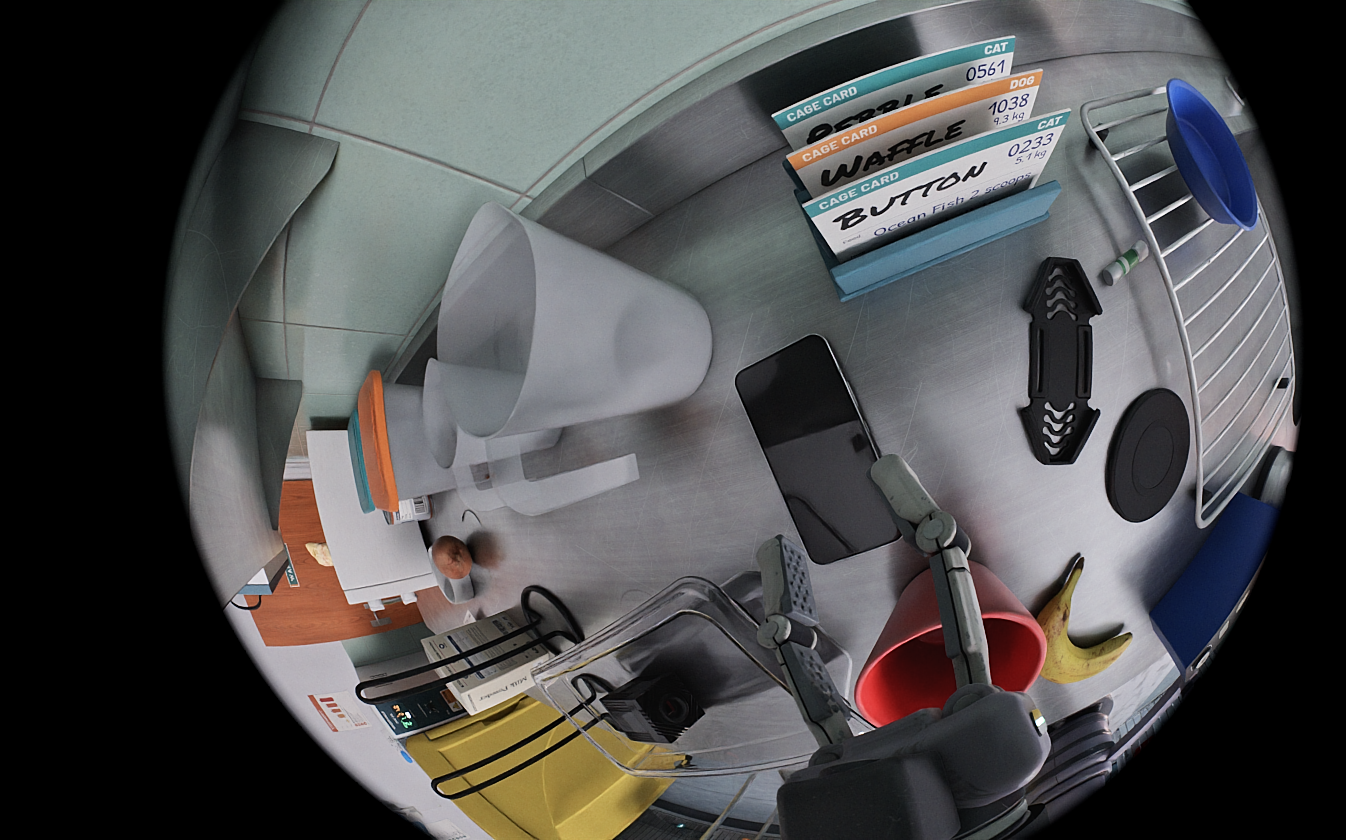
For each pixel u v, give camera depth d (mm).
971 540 203
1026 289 200
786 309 271
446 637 310
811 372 251
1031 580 176
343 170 131
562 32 141
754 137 257
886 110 168
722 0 152
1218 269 97
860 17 164
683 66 198
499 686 290
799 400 253
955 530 81
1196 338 119
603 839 407
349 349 323
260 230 62
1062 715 112
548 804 366
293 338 225
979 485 206
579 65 170
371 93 101
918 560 218
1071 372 179
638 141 227
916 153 171
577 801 429
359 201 165
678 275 311
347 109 96
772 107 229
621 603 323
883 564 228
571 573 354
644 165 254
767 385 263
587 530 343
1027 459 192
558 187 256
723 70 201
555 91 182
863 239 203
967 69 135
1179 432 121
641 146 233
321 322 243
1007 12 133
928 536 84
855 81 144
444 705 824
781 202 277
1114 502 148
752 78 198
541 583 379
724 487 283
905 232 209
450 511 495
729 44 188
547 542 371
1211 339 94
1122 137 147
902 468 112
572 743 721
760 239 283
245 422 136
